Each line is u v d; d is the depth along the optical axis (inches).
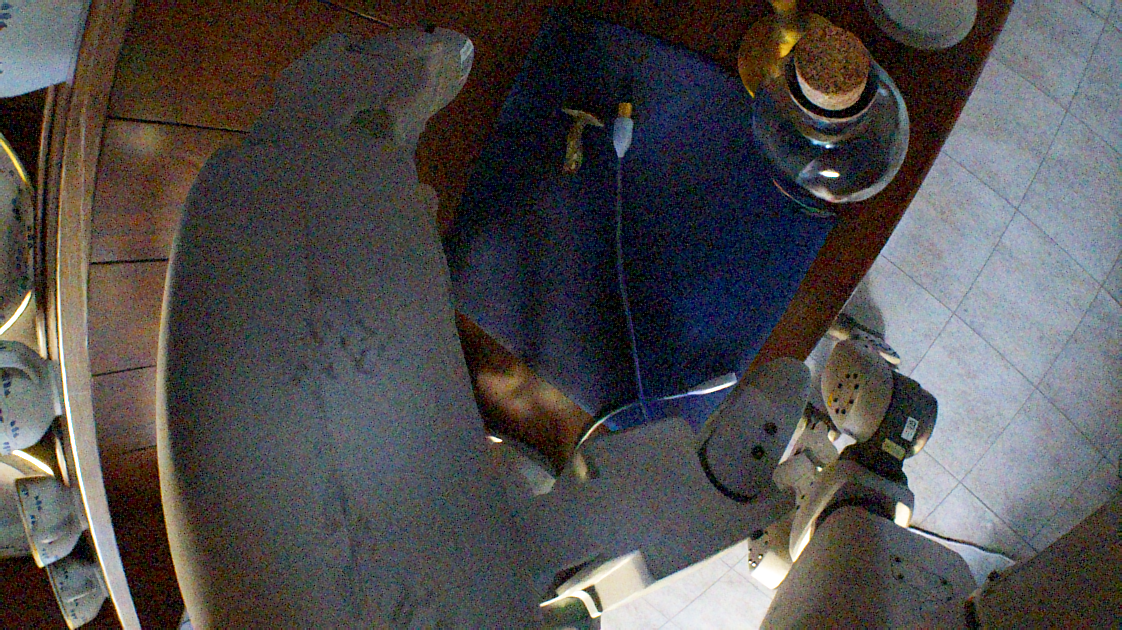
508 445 12.03
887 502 16.33
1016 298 33.58
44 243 9.05
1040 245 31.81
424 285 2.05
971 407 36.53
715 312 14.20
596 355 16.24
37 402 8.30
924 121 10.57
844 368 21.45
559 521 2.61
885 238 11.62
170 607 17.63
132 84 10.90
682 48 13.71
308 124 2.56
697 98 13.71
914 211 38.12
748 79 12.69
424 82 3.70
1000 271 34.25
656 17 13.99
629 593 2.80
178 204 14.91
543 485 11.61
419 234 2.21
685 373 14.82
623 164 15.13
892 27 9.38
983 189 34.29
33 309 11.41
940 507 38.26
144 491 20.25
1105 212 27.66
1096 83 26.13
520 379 17.85
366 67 3.38
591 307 16.17
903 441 17.55
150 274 15.36
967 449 36.81
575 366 16.65
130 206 13.21
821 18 11.38
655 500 2.88
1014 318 33.82
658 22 13.98
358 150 2.34
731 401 4.10
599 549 2.55
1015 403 34.09
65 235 6.55
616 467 2.98
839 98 5.30
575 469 3.24
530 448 12.38
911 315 39.23
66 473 12.80
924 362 38.85
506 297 17.75
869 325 41.41
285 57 14.95
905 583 8.45
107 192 12.15
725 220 13.78
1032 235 32.15
